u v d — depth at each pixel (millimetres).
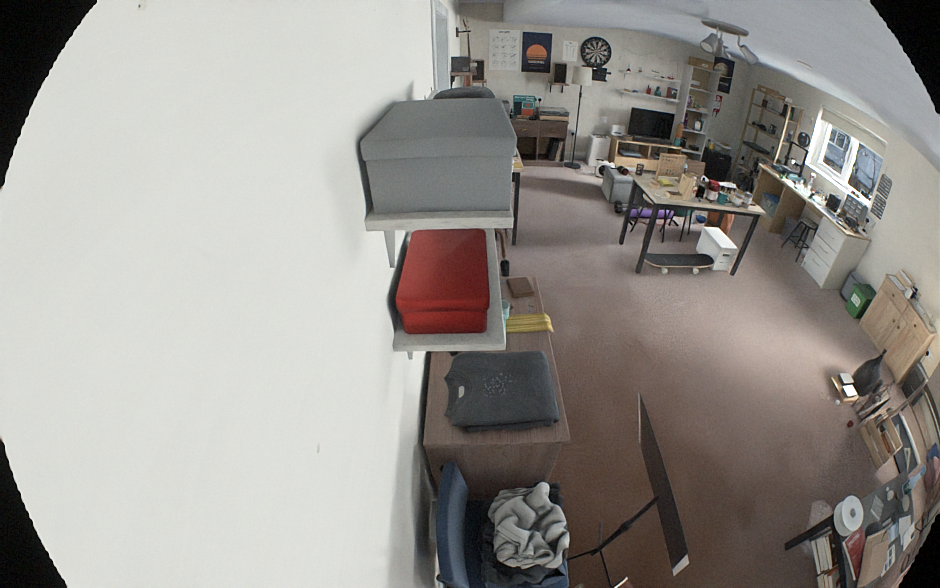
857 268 2884
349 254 491
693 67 4094
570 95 4773
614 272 3177
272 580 227
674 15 1070
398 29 703
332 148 409
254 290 259
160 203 150
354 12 413
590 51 4282
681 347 2492
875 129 2101
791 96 3458
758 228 4041
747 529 1472
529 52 4349
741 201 2623
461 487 1115
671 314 2761
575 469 1842
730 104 4639
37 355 66
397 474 743
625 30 4050
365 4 453
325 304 407
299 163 325
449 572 810
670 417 2059
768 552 1341
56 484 61
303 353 346
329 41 351
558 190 4510
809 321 2695
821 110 2997
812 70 1558
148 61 109
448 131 512
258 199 258
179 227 169
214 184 199
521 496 1068
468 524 1228
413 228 571
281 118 278
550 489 1132
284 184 299
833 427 1847
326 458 384
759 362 2355
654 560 1439
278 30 237
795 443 1816
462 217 562
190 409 177
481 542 1066
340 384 448
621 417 2077
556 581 1002
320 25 318
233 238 228
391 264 738
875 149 2235
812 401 2042
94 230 103
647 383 2261
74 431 84
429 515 1185
